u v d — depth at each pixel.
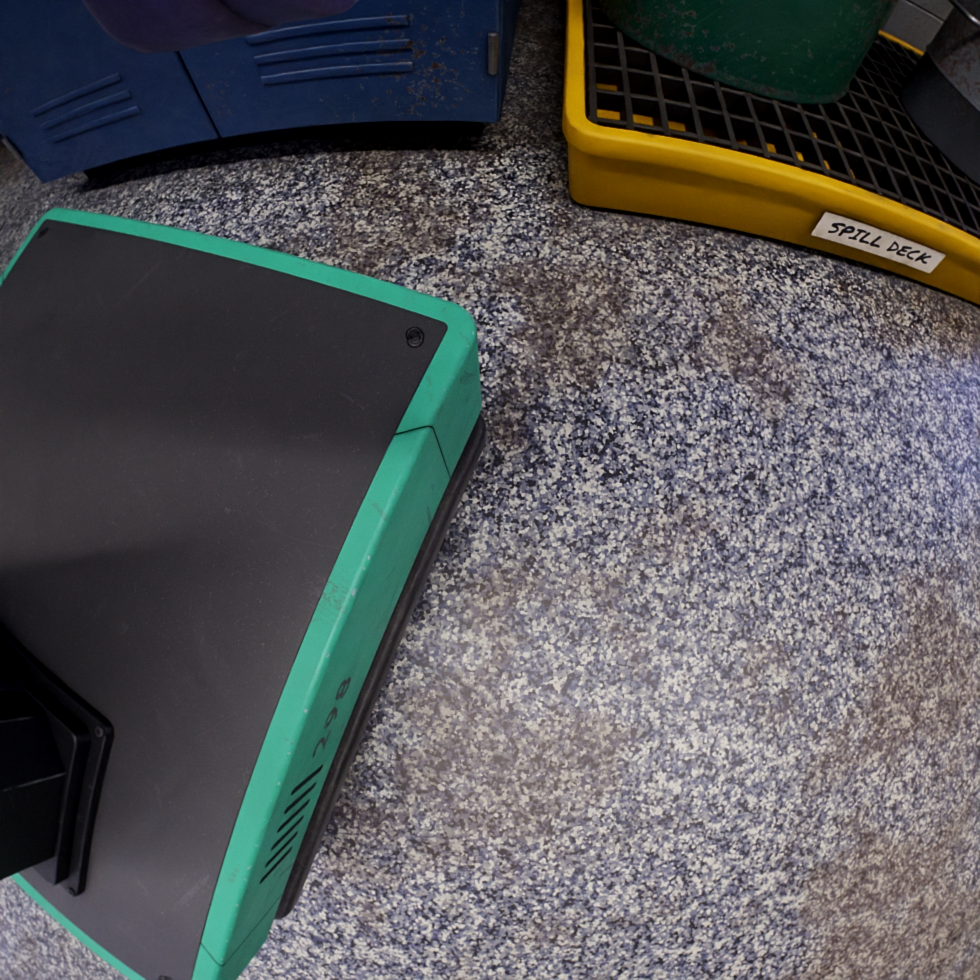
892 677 0.443
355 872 0.388
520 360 0.506
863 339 0.534
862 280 0.556
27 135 0.389
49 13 0.233
